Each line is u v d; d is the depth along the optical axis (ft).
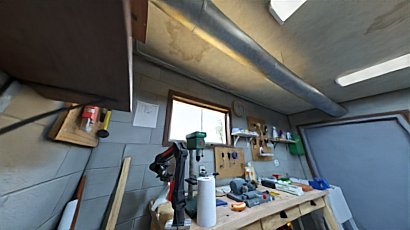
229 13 3.178
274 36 3.784
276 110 9.761
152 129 4.023
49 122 1.506
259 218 2.823
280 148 8.512
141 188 3.426
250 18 3.298
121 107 1.605
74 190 2.797
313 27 3.642
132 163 3.465
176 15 2.398
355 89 6.943
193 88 5.565
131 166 3.434
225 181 5.088
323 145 8.966
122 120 3.625
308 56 4.583
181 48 4.133
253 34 3.696
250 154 6.513
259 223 3.013
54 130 1.554
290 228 5.800
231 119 6.384
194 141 3.258
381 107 7.374
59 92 1.265
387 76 6.052
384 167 7.285
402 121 6.942
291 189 4.254
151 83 4.472
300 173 8.978
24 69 0.979
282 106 8.978
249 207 2.974
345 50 4.484
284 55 4.475
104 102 1.461
